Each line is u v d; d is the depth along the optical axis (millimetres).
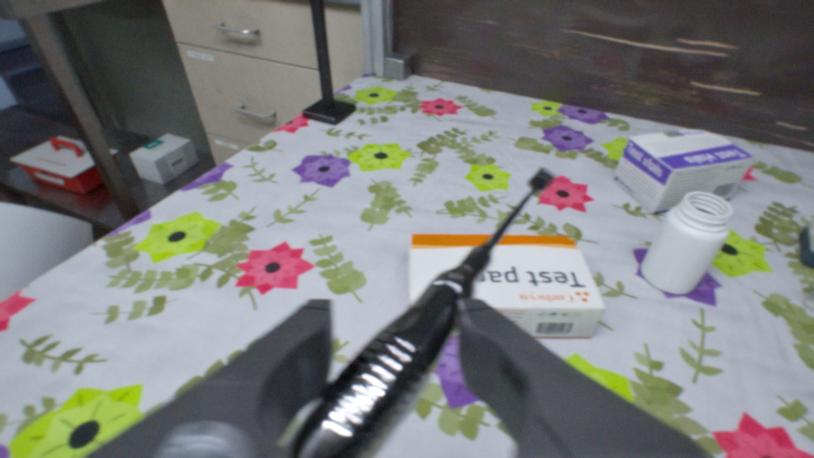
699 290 390
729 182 476
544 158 567
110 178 1150
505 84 725
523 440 94
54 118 2292
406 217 464
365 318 358
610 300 379
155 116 1754
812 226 426
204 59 1085
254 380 112
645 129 638
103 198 1428
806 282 401
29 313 355
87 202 1409
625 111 667
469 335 144
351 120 642
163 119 1743
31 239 790
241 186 503
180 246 422
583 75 663
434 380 316
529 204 487
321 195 492
